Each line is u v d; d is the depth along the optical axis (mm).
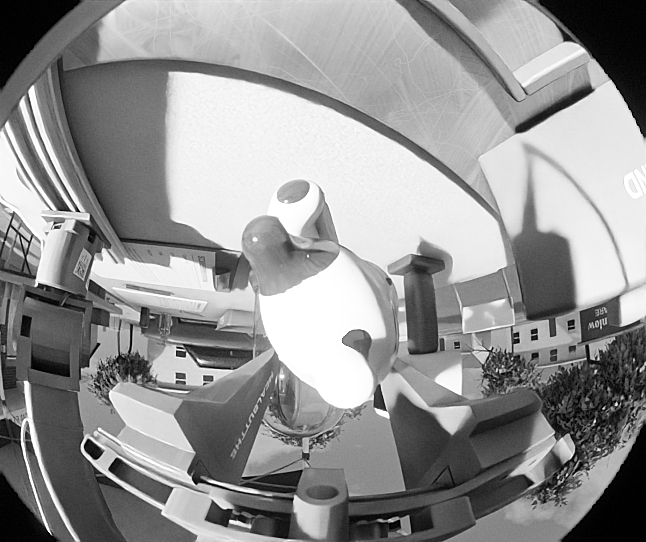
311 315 55
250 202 184
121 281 417
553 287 62
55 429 61
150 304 680
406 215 197
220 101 89
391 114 87
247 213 200
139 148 107
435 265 287
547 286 65
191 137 110
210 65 66
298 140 121
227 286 411
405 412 77
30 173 59
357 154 131
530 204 73
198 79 72
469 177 121
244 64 62
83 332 125
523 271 77
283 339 61
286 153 132
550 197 61
